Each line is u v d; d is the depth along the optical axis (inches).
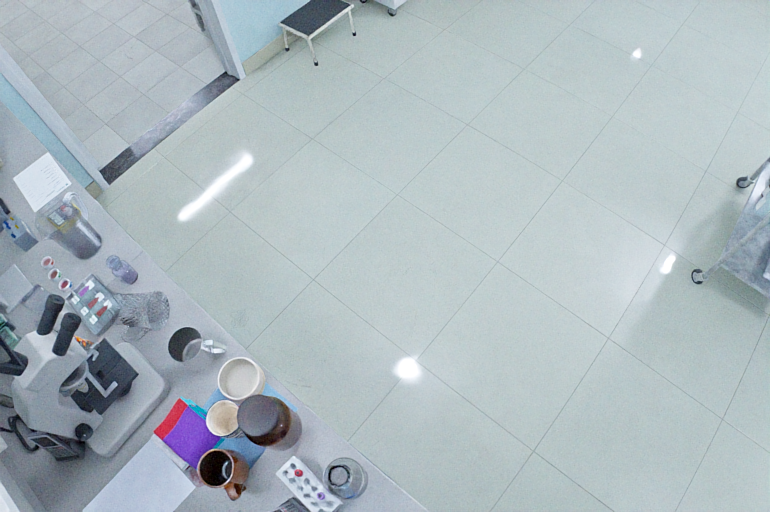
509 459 73.09
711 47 115.71
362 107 107.57
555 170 97.92
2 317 47.48
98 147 106.07
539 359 80.23
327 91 110.39
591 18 121.11
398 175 98.50
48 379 33.80
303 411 44.61
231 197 97.60
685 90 108.27
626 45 115.89
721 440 72.29
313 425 44.00
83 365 37.81
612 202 93.99
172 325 48.93
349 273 88.81
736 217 91.55
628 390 77.05
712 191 94.61
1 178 59.45
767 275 74.18
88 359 41.78
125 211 97.22
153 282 51.30
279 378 80.31
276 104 109.16
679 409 75.08
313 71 113.81
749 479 69.20
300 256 90.75
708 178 96.16
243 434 42.52
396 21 121.70
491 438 74.71
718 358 78.60
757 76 110.59
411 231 92.37
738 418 73.70
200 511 40.60
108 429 42.32
